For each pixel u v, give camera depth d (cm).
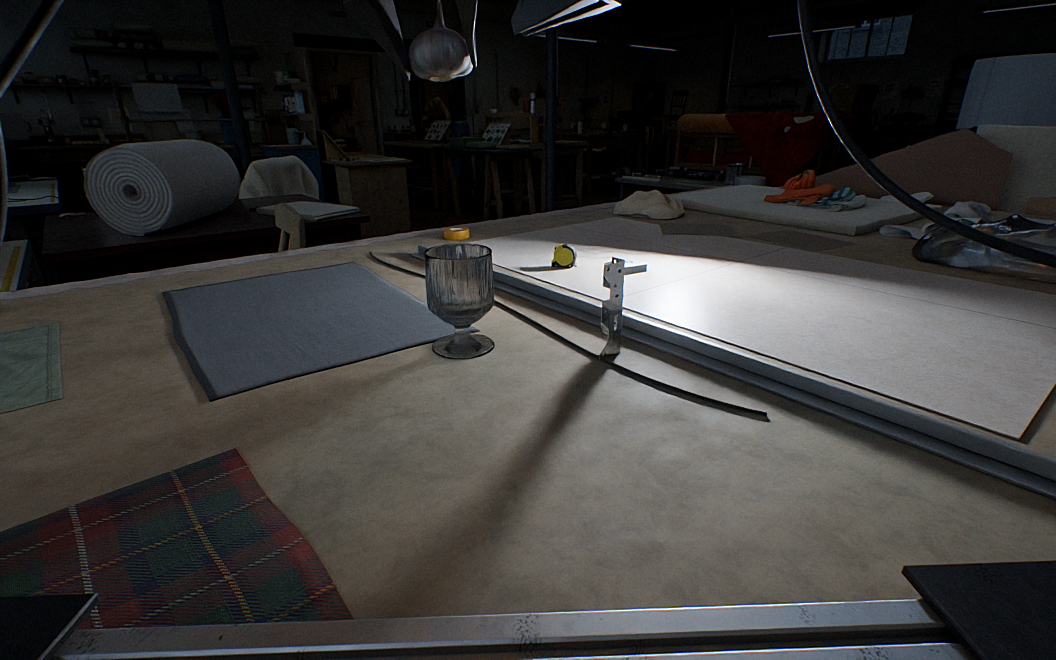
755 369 58.7
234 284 92.1
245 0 715.1
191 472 43.5
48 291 88.9
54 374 60.4
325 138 496.2
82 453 46.3
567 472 43.5
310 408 53.2
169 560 34.9
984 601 26.1
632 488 41.6
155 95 517.3
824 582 33.1
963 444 45.5
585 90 1126.7
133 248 192.7
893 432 47.9
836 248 115.0
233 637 25.2
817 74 31.7
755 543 36.2
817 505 39.7
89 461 45.2
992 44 793.3
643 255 109.4
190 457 45.7
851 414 50.8
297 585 32.9
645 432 48.9
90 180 196.5
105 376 60.0
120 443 47.7
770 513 38.9
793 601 31.9
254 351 65.8
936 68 849.5
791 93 1024.2
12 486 42.2
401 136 902.4
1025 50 768.4
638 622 25.8
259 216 242.7
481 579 33.5
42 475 43.5
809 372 60.0
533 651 25.2
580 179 655.3
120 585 33.0
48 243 192.9
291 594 32.3
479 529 37.5
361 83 905.4
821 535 36.8
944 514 38.7
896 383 57.0
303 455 45.8
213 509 39.4
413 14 858.9
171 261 204.8
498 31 961.7
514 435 48.5
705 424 50.1
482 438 48.1
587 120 1119.3
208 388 56.9
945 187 167.4
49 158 596.7
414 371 60.8
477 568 34.3
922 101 873.3
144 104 514.1
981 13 722.8
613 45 1140.4
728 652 24.4
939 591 26.7
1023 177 160.5
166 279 95.8
